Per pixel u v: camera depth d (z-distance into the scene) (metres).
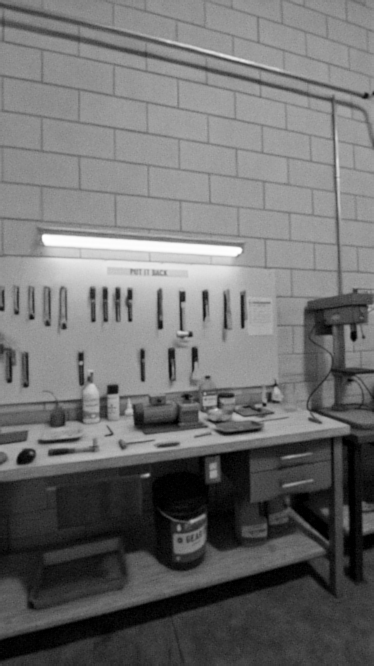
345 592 1.499
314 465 1.443
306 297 2.121
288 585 1.556
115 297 1.691
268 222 2.041
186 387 1.832
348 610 1.398
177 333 1.751
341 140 2.232
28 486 1.598
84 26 1.661
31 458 1.086
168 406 1.499
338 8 2.258
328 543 1.567
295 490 1.411
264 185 2.037
